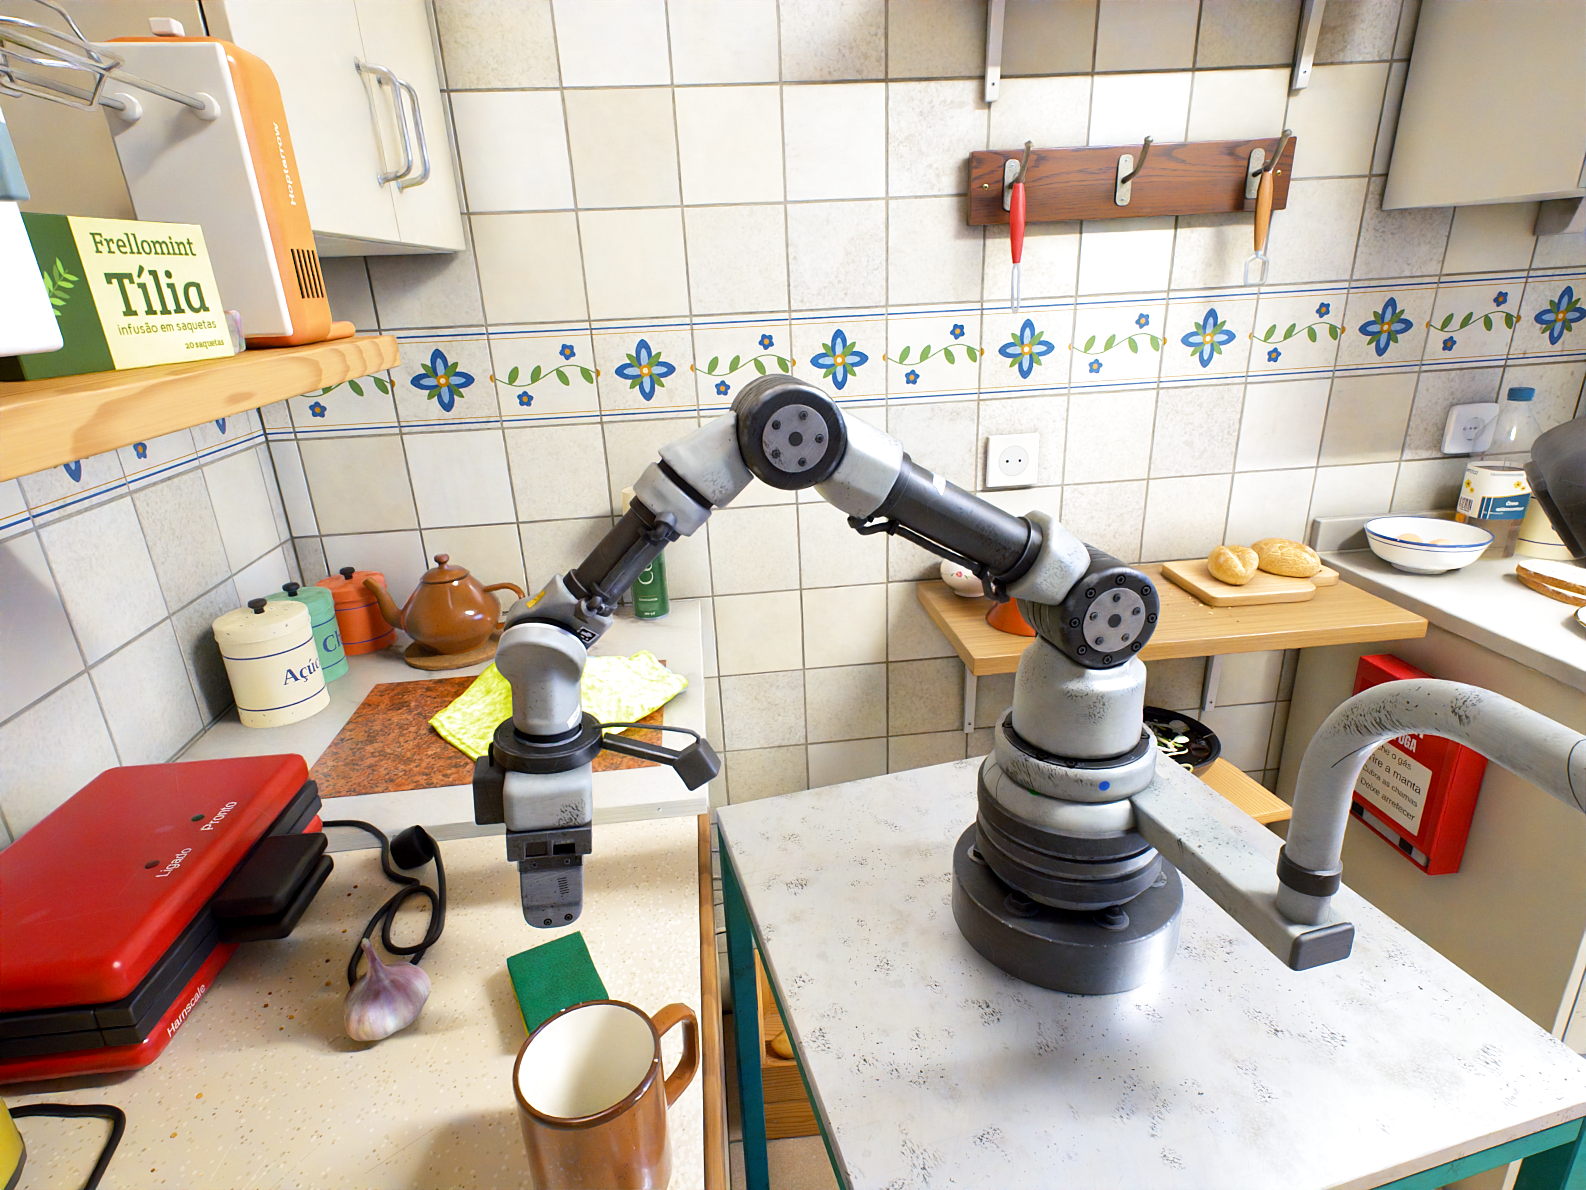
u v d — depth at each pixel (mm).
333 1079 597
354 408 1298
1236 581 1339
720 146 1232
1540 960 1190
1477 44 1180
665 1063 595
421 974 641
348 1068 605
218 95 510
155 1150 556
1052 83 1251
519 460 1350
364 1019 607
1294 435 1474
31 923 609
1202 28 1248
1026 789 644
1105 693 604
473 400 1312
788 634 1499
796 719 1558
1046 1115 554
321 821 843
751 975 941
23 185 301
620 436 1353
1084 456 1447
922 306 1336
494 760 579
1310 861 488
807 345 1337
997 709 1595
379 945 715
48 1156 556
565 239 1250
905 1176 521
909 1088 576
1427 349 1448
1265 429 1465
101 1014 577
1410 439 1500
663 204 1249
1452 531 1463
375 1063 607
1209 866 554
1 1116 528
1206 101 1281
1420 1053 588
